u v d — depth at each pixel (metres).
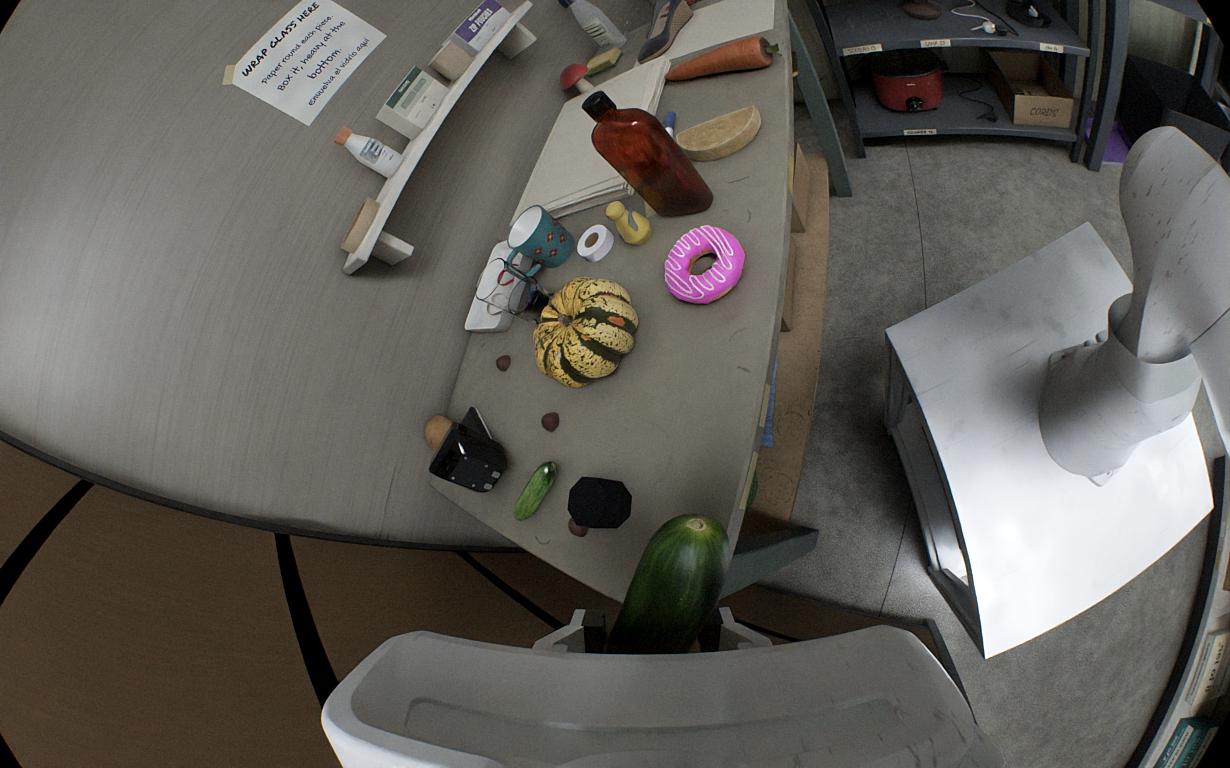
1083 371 0.203
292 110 0.436
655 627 0.136
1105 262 0.230
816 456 1.075
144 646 0.107
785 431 0.973
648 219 0.562
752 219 0.447
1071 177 0.591
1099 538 0.189
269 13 0.319
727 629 0.141
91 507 0.166
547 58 0.837
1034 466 0.285
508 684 0.099
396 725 0.071
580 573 0.451
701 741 0.075
